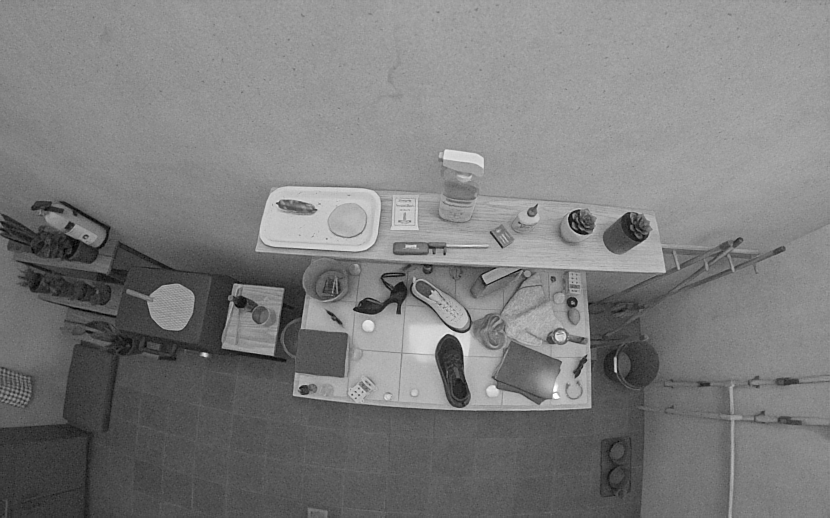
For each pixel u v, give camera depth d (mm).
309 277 1372
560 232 859
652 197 839
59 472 1404
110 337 1580
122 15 383
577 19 403
